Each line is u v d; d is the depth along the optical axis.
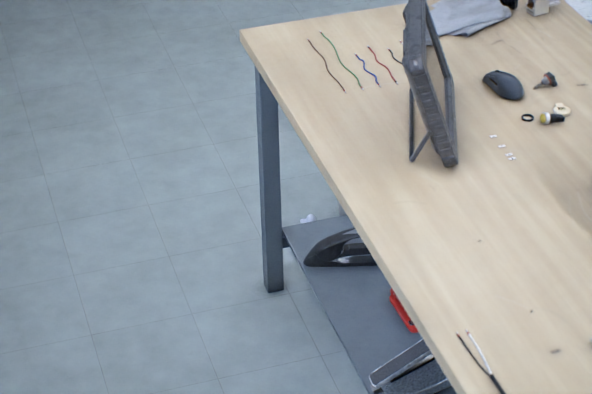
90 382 3.649
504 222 2.775
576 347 2.443
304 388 3.616
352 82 3.279
